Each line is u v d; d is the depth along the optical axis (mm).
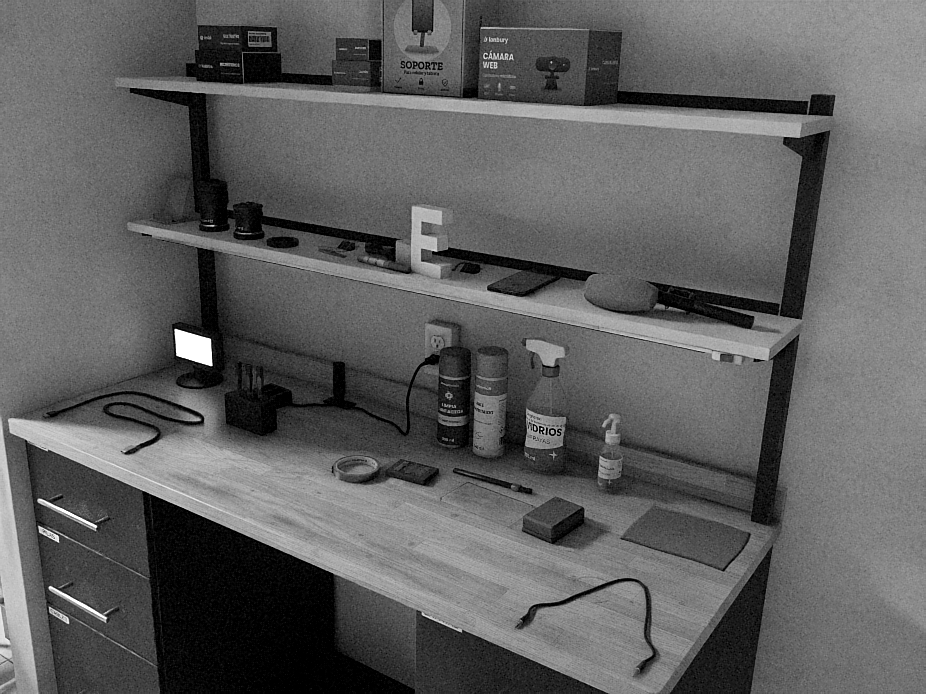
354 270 1746
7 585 2144
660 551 1511
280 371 2262
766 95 1494
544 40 1463
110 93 2034
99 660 2039
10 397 1978
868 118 1417
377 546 1502
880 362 1494
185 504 1660
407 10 1595
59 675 2166
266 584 2143
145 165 2147
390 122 1935
